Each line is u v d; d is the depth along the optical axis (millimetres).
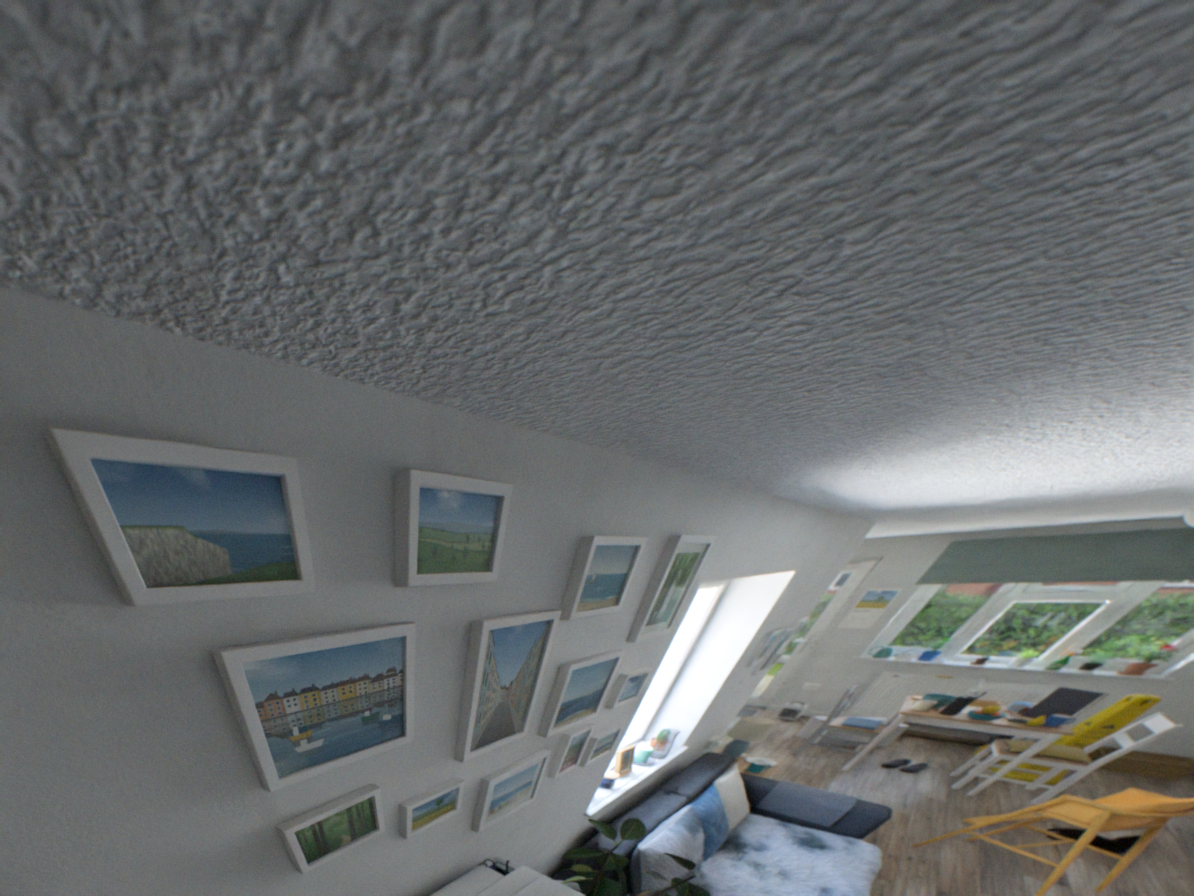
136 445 251
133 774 390
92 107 131
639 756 2017
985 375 364
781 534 1206
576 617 700
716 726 2591
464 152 150
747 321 265
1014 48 127
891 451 620
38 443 240
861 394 394
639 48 122
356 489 369
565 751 1046
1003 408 453
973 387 390
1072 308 267
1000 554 3373
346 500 369
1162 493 1347
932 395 405
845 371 343
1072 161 165
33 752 328
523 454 462
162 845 457
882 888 2296
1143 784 3160
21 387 225
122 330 236
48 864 388
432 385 333
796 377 350
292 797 544
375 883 843
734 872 1964
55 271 196
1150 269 233
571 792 1372
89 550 281
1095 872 2336
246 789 487
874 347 306
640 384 349
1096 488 1148
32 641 289
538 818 1304
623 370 323
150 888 482
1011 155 161
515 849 1341
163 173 152
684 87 133
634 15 115
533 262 205
